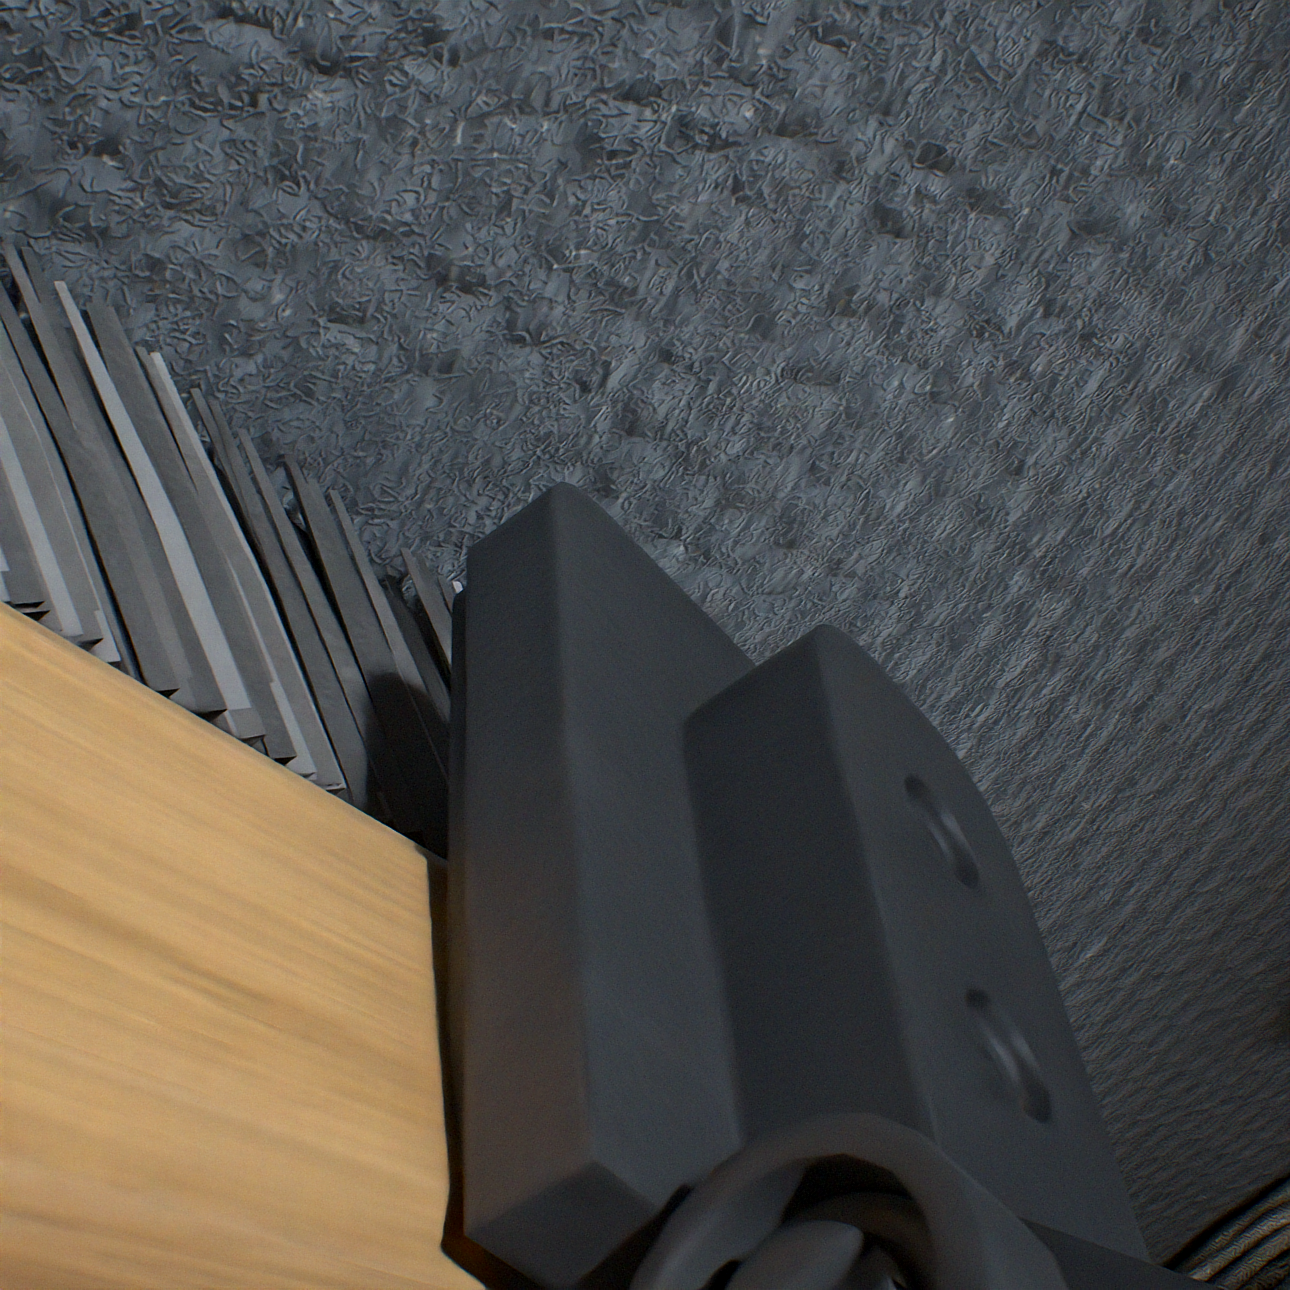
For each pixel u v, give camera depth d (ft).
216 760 0.205
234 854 0.195
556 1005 0.194
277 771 0.221
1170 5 0.348
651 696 0.258
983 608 0.462
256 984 0.182
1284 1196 0.867
